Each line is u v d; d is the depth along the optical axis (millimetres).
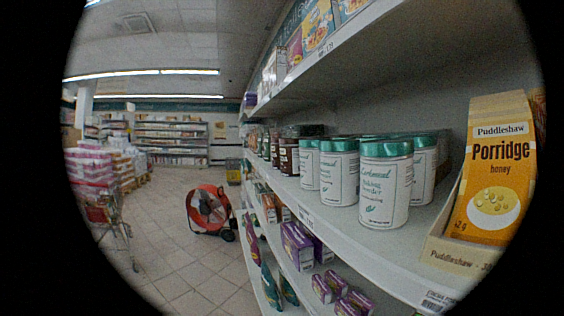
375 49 333
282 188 397
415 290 66
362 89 696
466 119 324
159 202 2243
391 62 398
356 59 392
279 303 388
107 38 1326
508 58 177
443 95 398
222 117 7036
